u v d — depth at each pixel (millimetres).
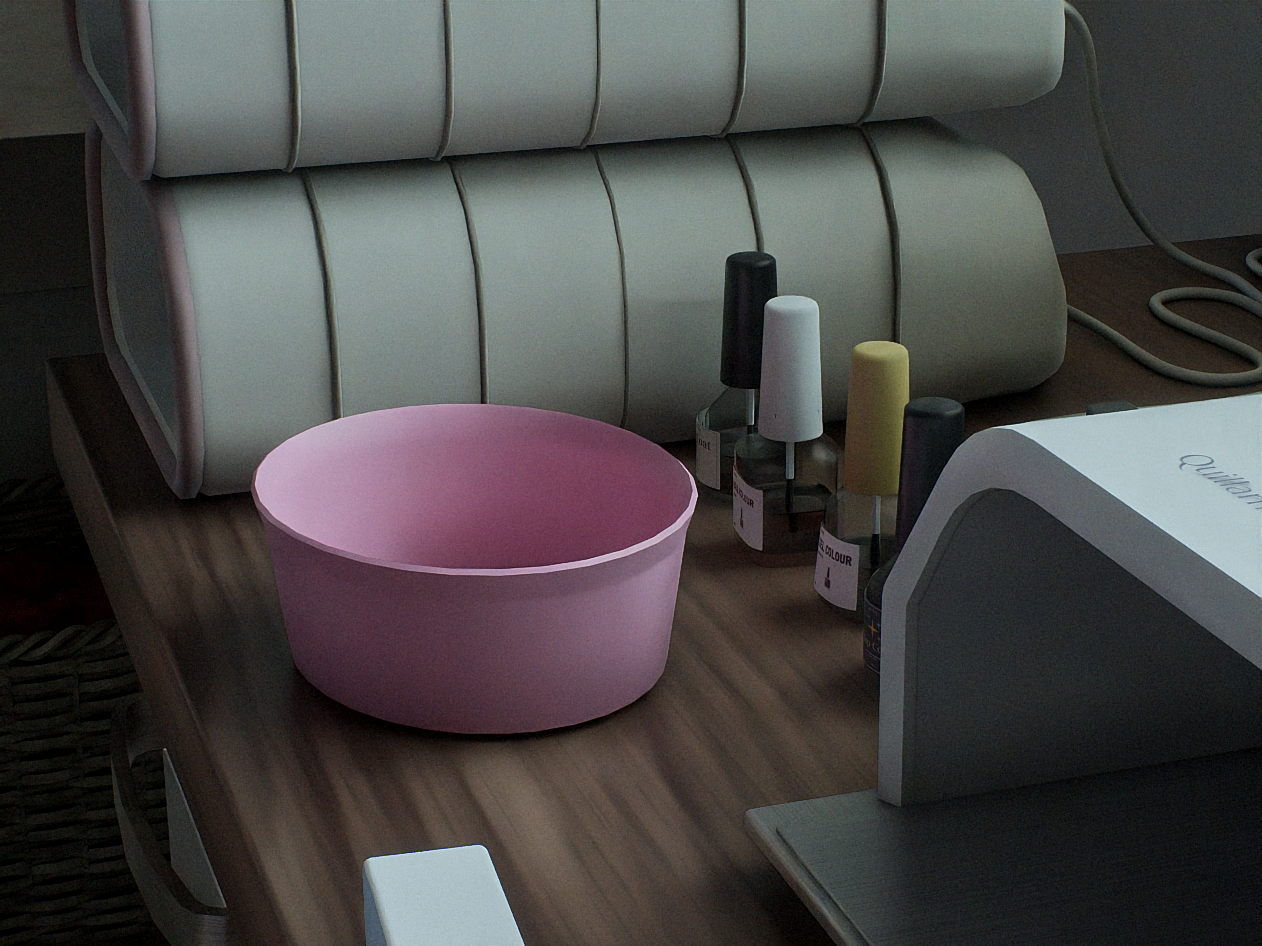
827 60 815
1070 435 508
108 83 880
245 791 633
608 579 644
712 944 564
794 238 831
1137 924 540
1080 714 598
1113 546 475
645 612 660
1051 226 1372
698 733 660
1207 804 589
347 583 649
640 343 822
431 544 751
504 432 745
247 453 797
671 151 835
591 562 637
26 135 1689
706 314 826
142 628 759
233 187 796
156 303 950
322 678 675
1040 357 881
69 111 1692
